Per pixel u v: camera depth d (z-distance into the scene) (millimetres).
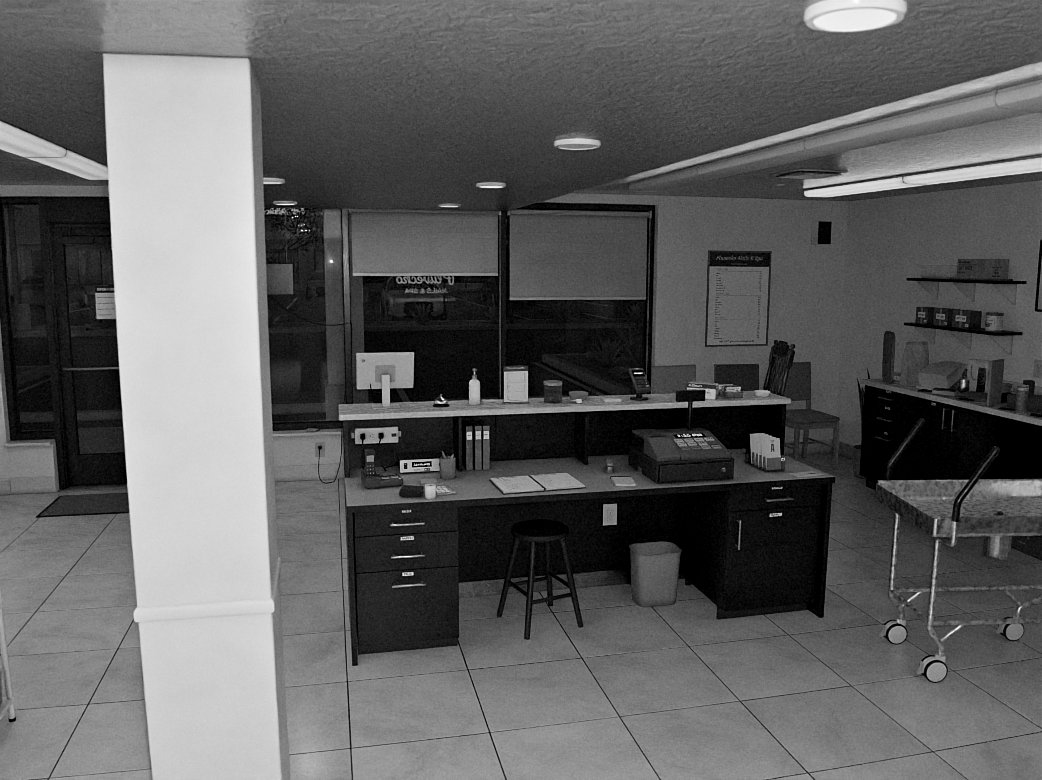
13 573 4886
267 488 1978
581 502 4694
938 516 3460
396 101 2298
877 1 1347
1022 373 5875
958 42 1620
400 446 4420
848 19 1430
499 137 2963
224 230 1828
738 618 4351
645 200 7409
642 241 7524
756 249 7714
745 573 4252
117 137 1752
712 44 1679
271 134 2879
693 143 3078
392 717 3383
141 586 1896
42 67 1843
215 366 1864
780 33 1589
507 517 4609
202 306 1840
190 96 1772
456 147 3222
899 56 1744
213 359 1861
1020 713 3377
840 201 7837
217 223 1822
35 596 4552
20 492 6582
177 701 1952
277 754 2025
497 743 3202
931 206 6738
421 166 3859
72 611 4364
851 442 7924
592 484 4068
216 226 1823
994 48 1656
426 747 3171
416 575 3864
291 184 4725
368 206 6590
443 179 4462
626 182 6255
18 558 5139
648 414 4708
